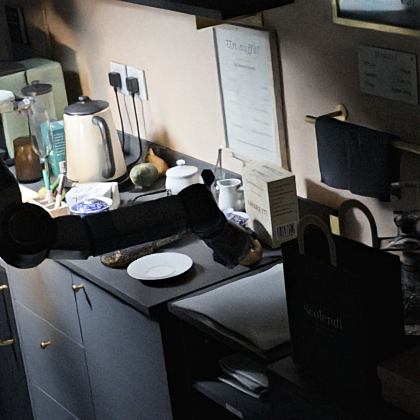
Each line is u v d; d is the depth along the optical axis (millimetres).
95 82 3471
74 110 3053
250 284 2452
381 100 2406
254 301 2374
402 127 2376
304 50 2575
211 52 2892
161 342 2464
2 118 3373
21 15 3713
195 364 2480
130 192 3085
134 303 2467
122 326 2608
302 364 2105
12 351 3288
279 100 2695
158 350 2487
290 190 2601
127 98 3331
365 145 2342
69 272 2774
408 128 2361
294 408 2086
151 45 3130
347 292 1938
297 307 2066
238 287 2444
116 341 2659
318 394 2013
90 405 2905
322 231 2098
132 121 3346
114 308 2616
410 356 1965
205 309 2362
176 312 2402
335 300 1971
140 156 3309
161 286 2504
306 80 2600
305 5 2526
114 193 2969
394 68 2339
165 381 2502
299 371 2095
